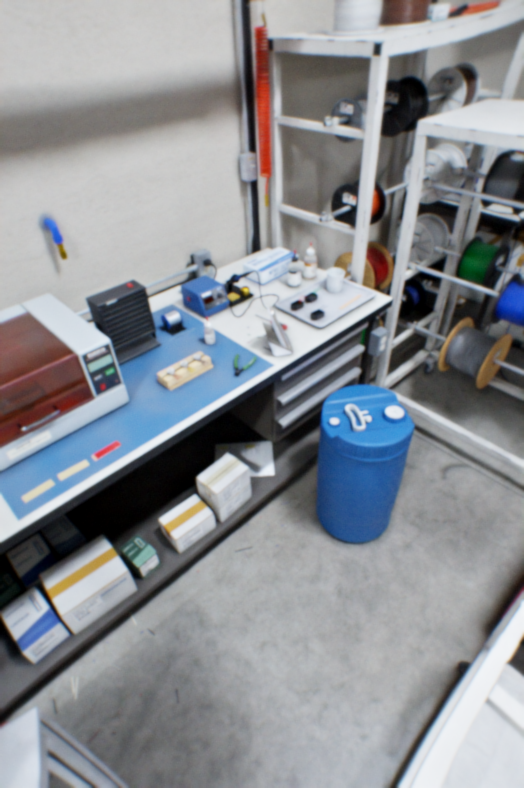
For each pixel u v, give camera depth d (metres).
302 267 2.173
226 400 1.476
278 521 2.172
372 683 1.656
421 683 1.651
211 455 2.229
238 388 1.519
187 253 2.083
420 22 1.780
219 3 1.672
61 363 1.238
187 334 1.768
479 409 2.709
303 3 1.904
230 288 1.973
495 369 2.399
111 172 1.680
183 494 2.060
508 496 2.245
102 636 1.805
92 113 1.543
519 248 3.247
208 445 2.280
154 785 1.467
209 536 1.898
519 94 3.529
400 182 2.847
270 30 1.852
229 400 1.479
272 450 2.242
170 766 1.496
